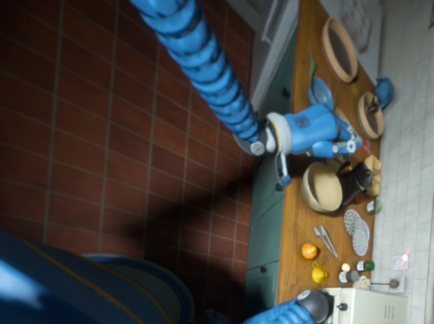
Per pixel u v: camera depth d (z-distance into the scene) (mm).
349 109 957
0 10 741
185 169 1155
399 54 1096
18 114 777
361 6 980
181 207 1151
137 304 533
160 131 1071
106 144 939
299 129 496
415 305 929
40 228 825
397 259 1003
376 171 1063
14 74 767
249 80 1382
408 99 1026
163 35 262
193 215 1194
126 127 982
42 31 804
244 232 1411
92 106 904
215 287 1298
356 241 1025
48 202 835
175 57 289
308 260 828
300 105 761
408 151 1007
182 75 1124
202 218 1227
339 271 967
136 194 1019
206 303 1267
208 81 317
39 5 797
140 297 572
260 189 1174
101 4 907
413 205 967
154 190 1066
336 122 536
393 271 1036
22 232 796
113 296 459
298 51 744
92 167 913
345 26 966
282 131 470
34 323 263
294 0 850
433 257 882
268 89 1140
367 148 1058
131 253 1017
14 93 769
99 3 903
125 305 475
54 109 834
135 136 1005
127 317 438
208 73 308
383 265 1089
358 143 566
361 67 1004
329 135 521
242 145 455
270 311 616
